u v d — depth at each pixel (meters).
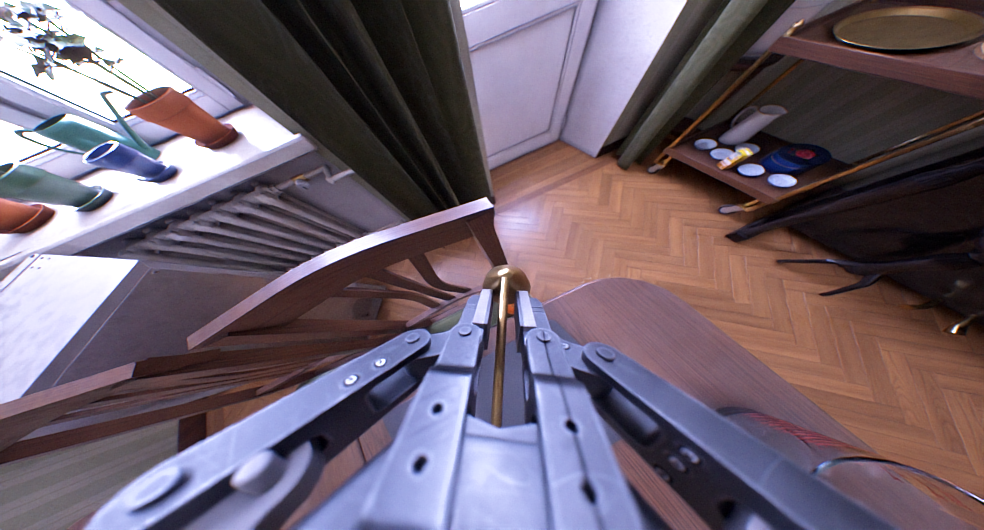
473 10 0.668
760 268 0.933
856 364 0.755
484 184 0.846
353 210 1.010
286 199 0.758
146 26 0.467
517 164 1.448
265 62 0.338
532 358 0.056
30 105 0.488
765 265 0.935
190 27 0.259
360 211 1.037
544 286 1.062
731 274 0.943
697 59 0.715
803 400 0.244
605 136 1.190
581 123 1.248
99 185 0.552
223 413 1.068
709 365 0.272
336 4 0.279
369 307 1.073
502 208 1.312
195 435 1.009
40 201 0.482
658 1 0.689
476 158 0.683
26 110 0.500
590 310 0.323
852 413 0.707
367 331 0.392
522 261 1.140
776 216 0.950
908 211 0.676
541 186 1.332
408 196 0.773
